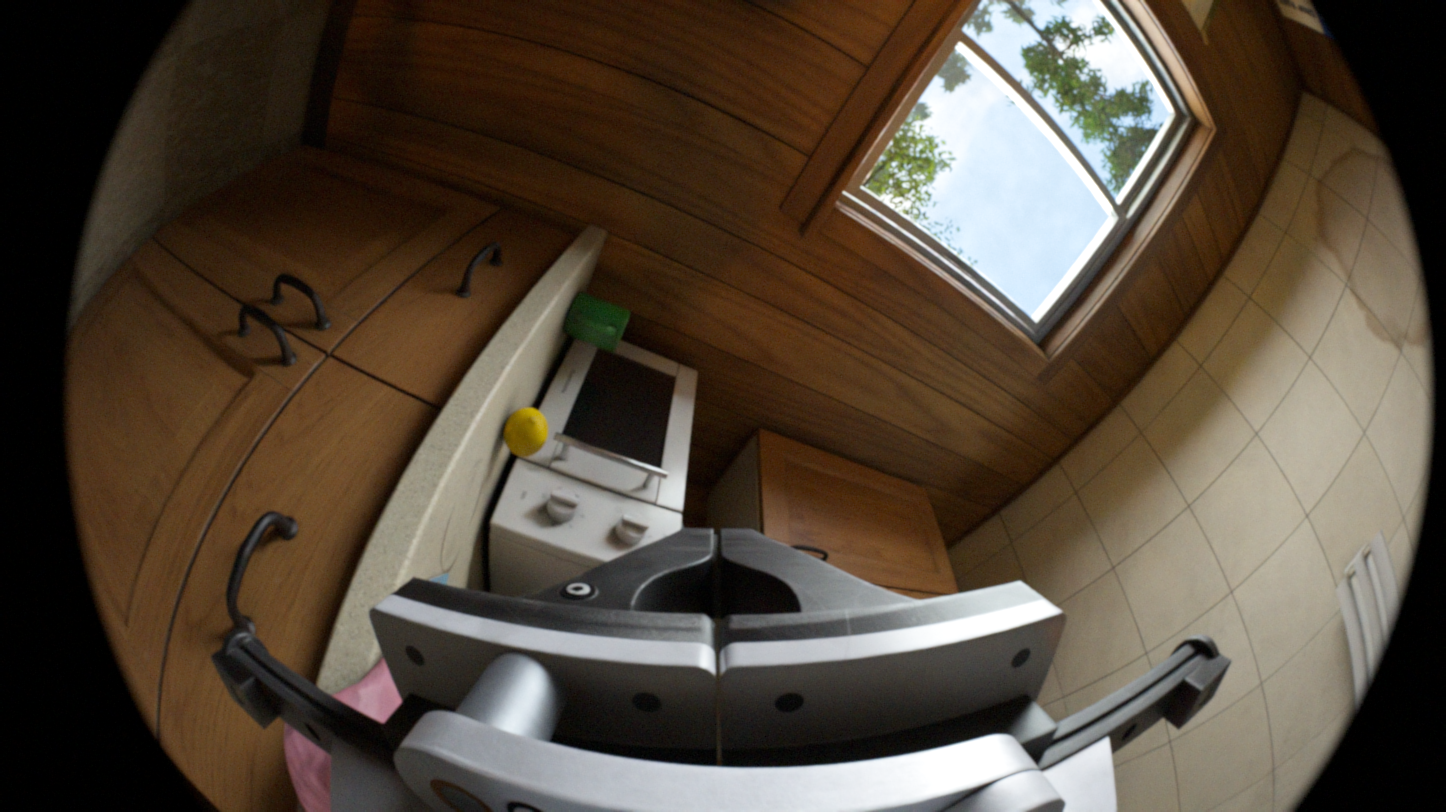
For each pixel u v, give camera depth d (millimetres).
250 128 296
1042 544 1186
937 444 1172
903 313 898
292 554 176
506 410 439
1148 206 716
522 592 586
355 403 289
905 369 997
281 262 307
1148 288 816
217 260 222
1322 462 313
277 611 141
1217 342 744
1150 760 455
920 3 476
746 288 859
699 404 1056
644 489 615
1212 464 694
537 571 530
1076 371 1004
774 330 925
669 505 617
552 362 686
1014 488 1345
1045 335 1007
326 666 133
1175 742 421
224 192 260
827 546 907
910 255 796
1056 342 960
